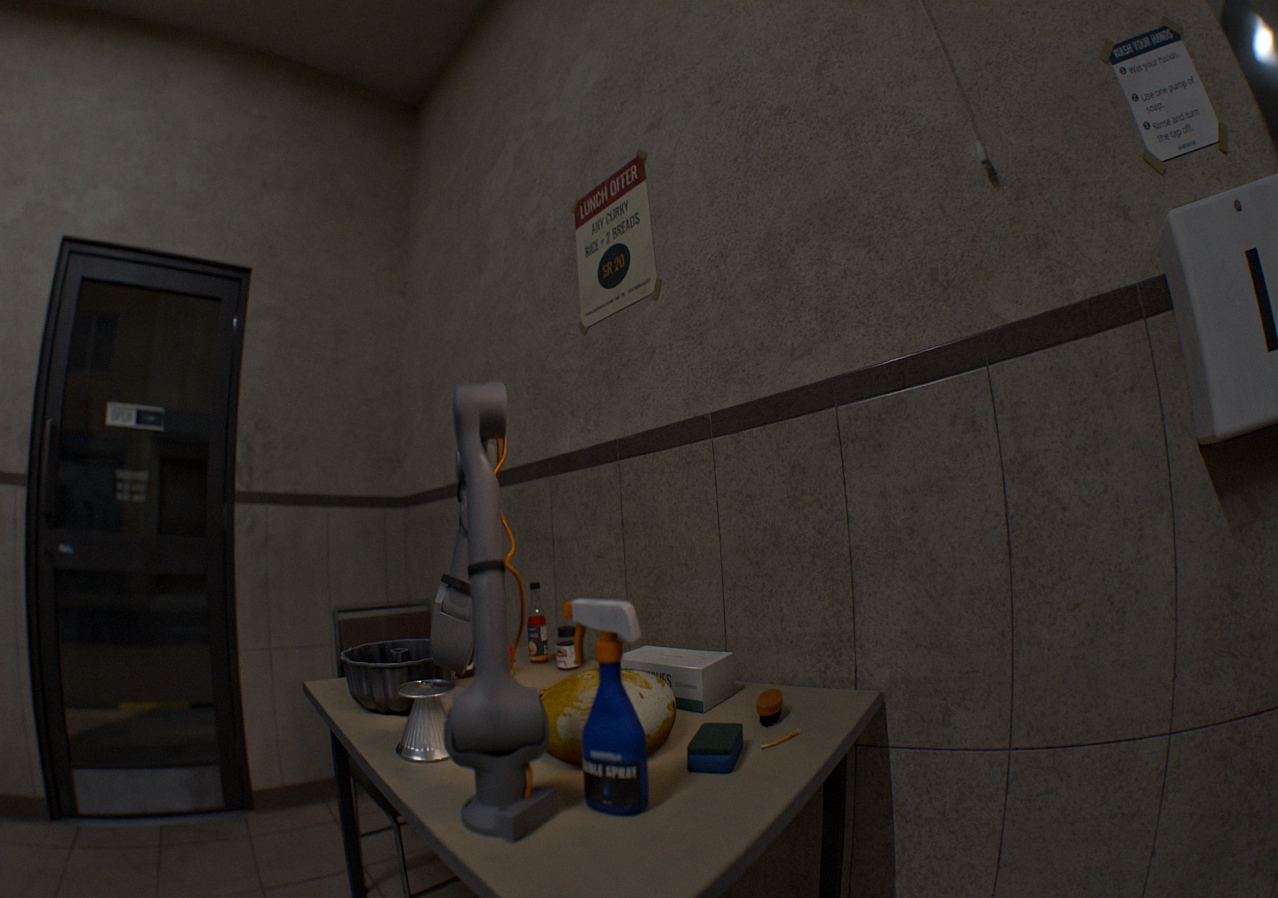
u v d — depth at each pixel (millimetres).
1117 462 483
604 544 1348
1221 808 222
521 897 382
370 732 801
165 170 1815
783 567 949
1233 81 247
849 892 728
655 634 1189
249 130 2130
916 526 751
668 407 1212
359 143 2571
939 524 719
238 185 2076
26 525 1257
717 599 1063
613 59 1449
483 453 662
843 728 645
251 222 2112
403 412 2534
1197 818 256
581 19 1597
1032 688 553
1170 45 339
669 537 1182
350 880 986
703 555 1103
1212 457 346
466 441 663
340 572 2198
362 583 2261
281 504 2061
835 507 875
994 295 658
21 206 1293
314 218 2346
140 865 1089
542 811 522
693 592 1115
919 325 766
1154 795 337
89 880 884
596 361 1422
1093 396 521
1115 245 483
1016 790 537
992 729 594
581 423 1454
